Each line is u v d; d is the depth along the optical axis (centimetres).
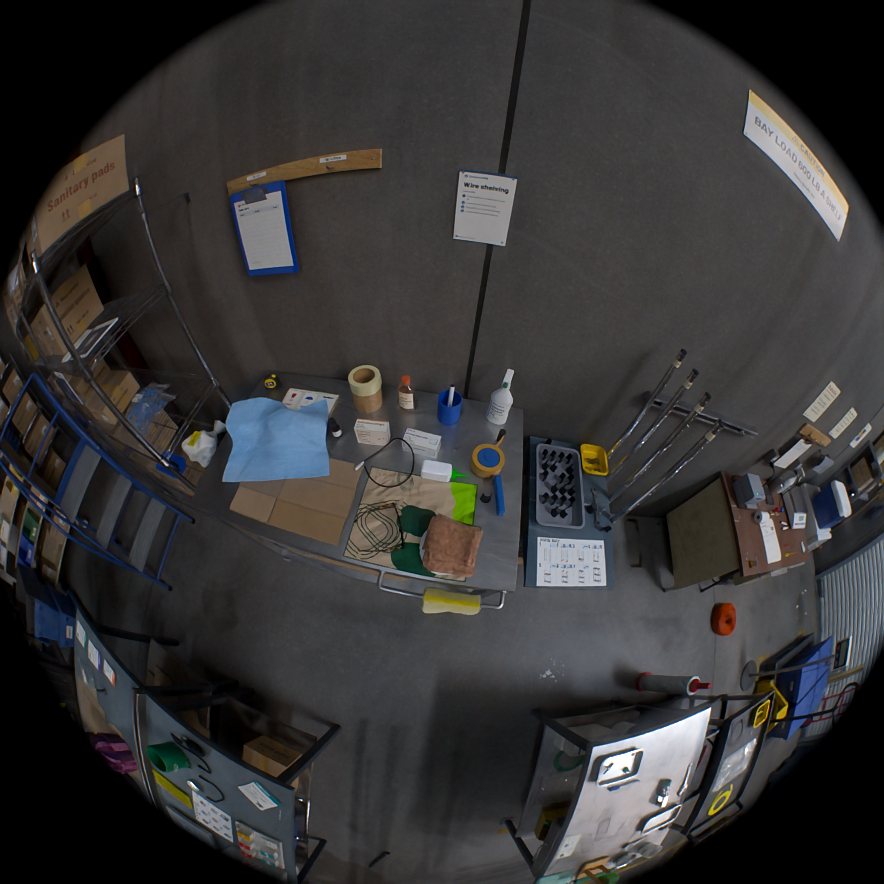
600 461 120.8
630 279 65.9
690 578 131.7
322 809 52.0
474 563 76.4
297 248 71.2
